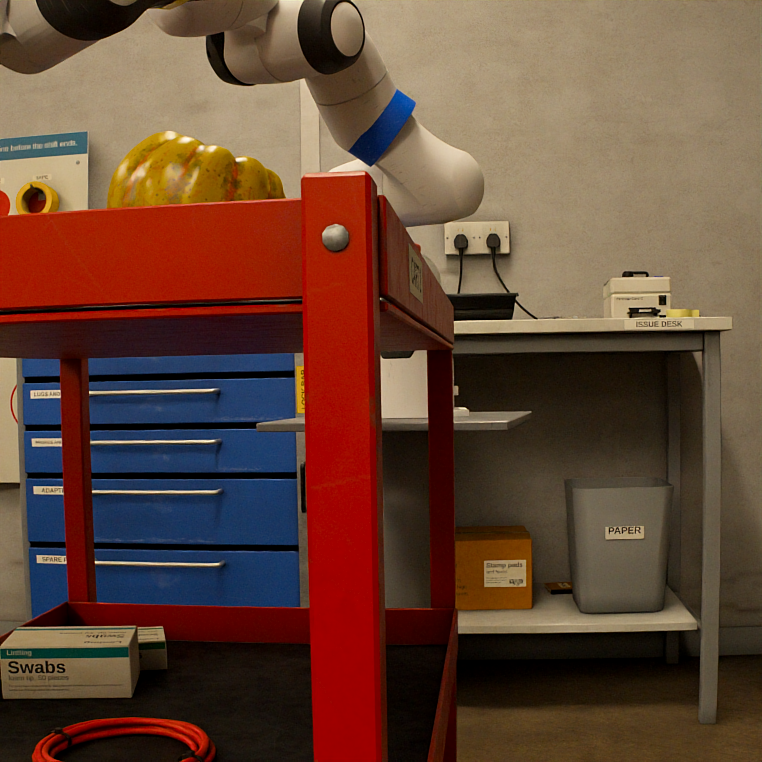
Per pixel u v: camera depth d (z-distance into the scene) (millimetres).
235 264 426
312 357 396
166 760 790
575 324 2272
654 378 2862
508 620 2450
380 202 419
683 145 2836
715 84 2821
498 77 2887
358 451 395
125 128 3006
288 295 424
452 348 1096
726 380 2840
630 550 2457
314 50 1263
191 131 2985
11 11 971
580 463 2889
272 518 2356
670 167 2842
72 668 946
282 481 2351
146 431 2383
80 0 928
